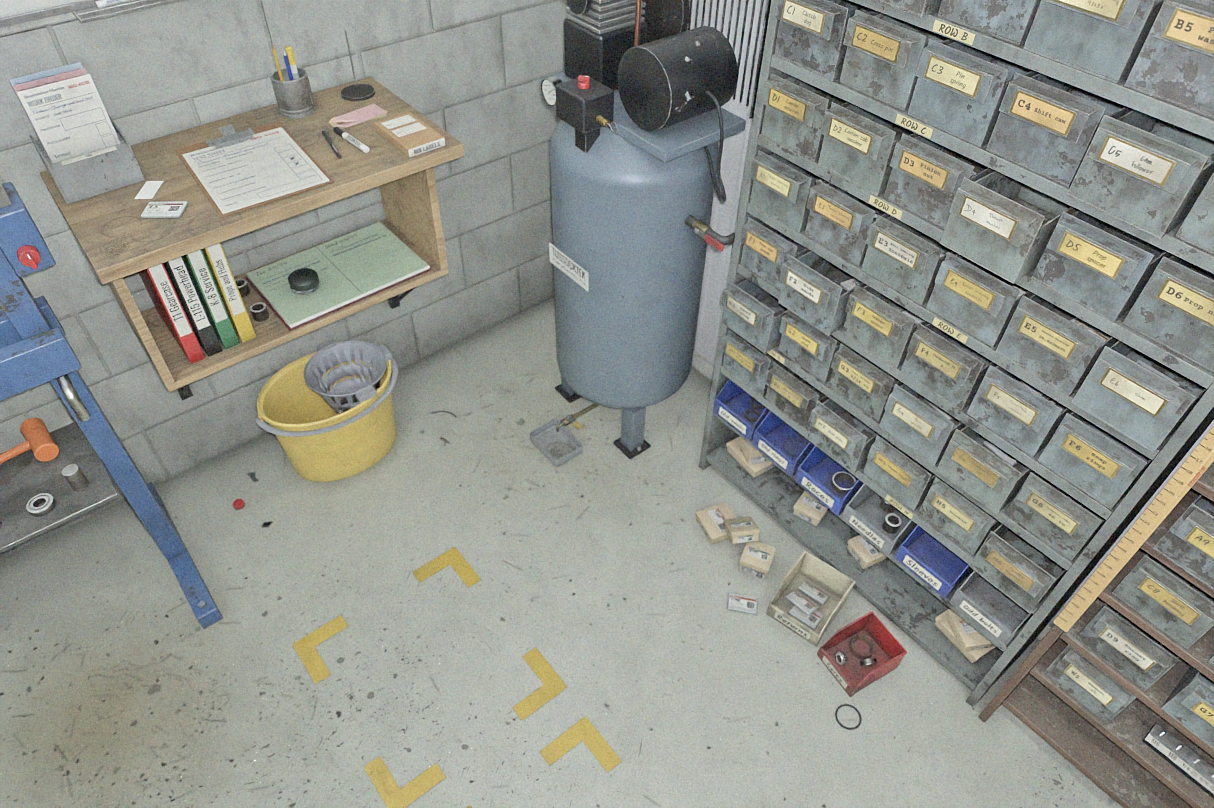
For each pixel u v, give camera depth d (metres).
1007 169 1.227
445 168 2.283
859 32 1.301
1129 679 1.466
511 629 1.978
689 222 1.847
